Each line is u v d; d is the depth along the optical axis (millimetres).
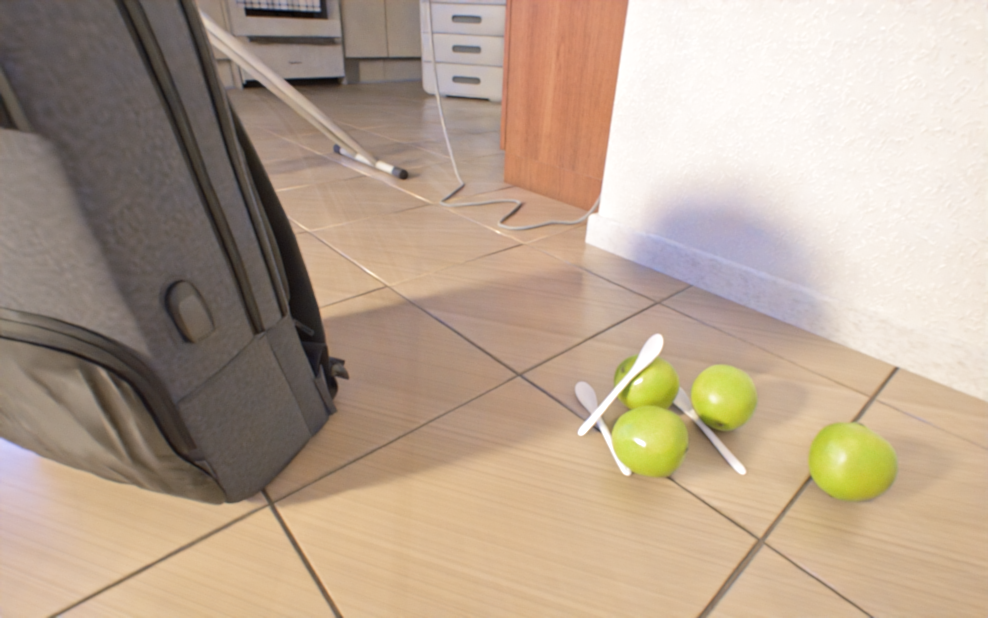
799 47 646
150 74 278
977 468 516
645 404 533
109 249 277
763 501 468
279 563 398
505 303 777
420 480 475
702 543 428
